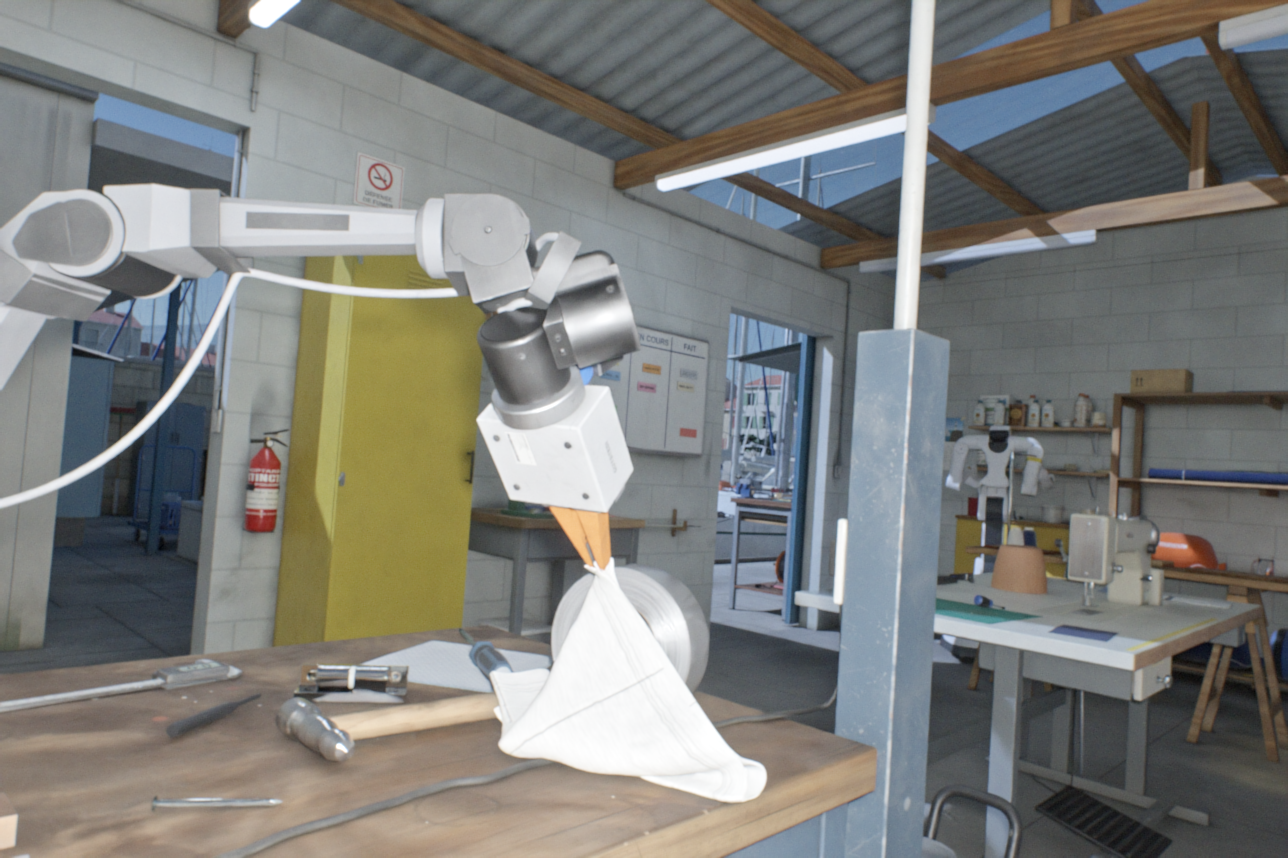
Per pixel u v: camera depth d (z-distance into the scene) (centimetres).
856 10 368.2
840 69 401.1
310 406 325.0
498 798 59.3
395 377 319.5
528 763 65.1
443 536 335.9
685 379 500.6
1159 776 337.8
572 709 66.5
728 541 1183.3
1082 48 290.7
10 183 403.1
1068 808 259.5
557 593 428.6
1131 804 304.6
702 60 392.9
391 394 318.5
